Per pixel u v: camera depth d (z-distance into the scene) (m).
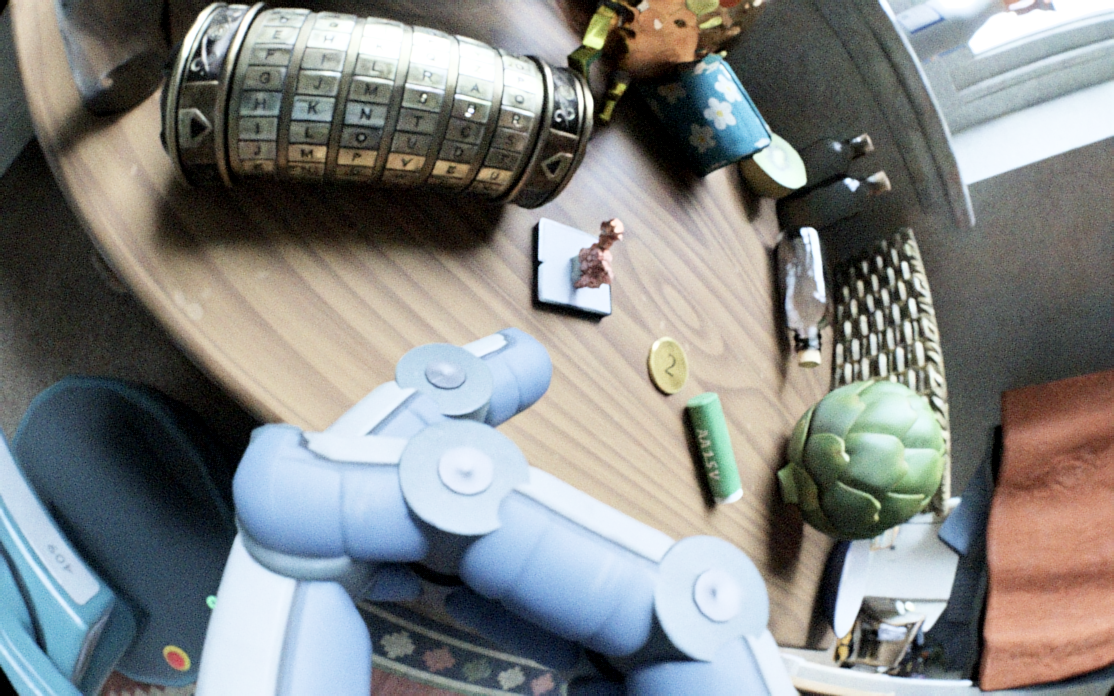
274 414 0.080
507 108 0.083
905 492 0.134
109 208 0.053
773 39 0.276
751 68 0.314
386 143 0.075
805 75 0.289
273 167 0.067
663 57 0.115
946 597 1.519
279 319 0.084
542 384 0.070
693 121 0.171
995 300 0.316
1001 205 0.236
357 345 0.095
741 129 0.165
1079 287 0.189
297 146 0.065
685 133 0.178
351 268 0.098
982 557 0.263
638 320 0.158
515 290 0.127
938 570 1.730
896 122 0.260
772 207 0.286
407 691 0.612
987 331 0.353
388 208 0.107
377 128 0.071
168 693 0.263
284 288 0.086
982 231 0.276
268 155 0.063
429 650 0.678
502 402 0.062
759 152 0.176
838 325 0.316
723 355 0.191
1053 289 0.230
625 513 0.135
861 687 0.984
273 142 0.061
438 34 0.073
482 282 0.121
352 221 0.100
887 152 0.298
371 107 0.067
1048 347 0.278
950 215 0.290
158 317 0.065
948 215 0.297
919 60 0.203
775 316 0.240
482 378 0.059
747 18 0.095
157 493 0.314
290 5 0.090
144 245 0.061
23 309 0.242
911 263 0.262
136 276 0.060
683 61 0.117
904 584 1.908
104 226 0.052
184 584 0.298
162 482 0.323
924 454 0.135
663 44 0.106
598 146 0.168
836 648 2.117
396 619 0.662
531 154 0.094
